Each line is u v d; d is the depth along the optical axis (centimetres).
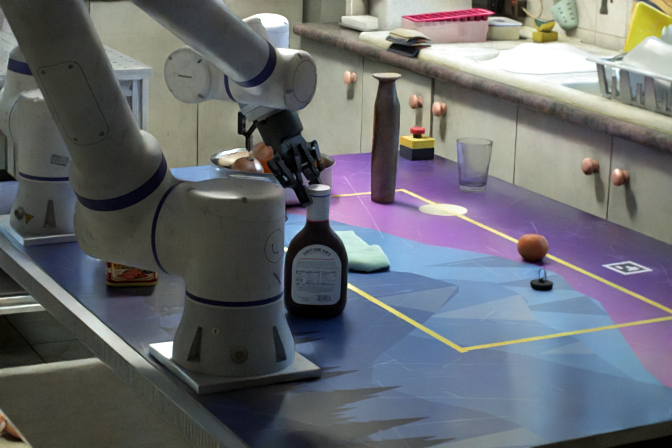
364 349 272.2
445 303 298.7
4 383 386.9
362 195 381.8
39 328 500.4
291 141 285.0
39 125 331.8
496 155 429.7
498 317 290.9
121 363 267.9
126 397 380.0
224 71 258.2
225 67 256.2
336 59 513.7
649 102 376.9
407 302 298.9
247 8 653.3
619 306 298.6
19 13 234.1
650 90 375.4
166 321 284.8
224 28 248.7
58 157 333.2
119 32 633.0
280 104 265.3
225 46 251.0
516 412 244.3
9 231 339.6
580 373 262.0
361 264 317.5
